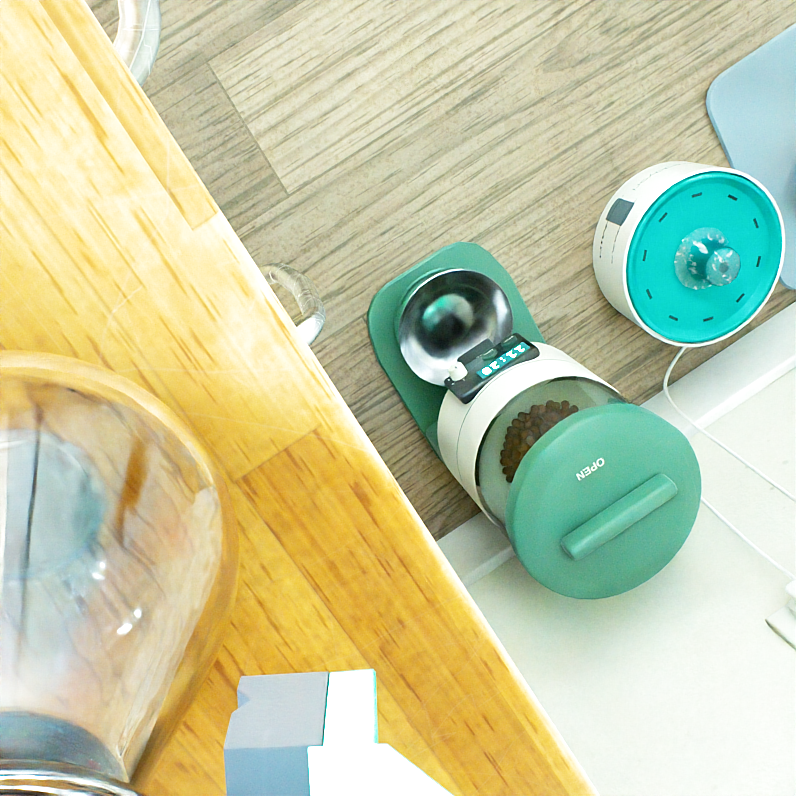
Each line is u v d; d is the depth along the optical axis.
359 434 0.213
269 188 1.102
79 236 0.185
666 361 1.300
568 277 1.228
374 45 1.083
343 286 1.158
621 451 0.950
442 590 0.229
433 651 0.234
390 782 0.097
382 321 1.176
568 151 1.177
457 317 1.191
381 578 0.224
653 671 0.986
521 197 1.179
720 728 0.902
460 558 1.242
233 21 1.039
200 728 0.224
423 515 1.279
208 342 0.197
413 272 1.167
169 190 0.187
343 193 1.124
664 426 0.958
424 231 1.162
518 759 0.250
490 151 1.152
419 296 1.162
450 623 0.233
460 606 0.232
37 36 0.173
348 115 1.099
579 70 1.150
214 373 0.200
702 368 1.305
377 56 1.088
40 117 0.177
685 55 1.177
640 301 1.165
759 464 1.139
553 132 1.165
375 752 0.103
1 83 0.174
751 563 1.033
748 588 1.009
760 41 1.196
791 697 0.892
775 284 1.203
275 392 0.204
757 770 0.854
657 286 1.170
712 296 1.194
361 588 0.224
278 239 1.122
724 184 1.149
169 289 0.192
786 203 1.271
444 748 0.243
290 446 0.209
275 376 0.203
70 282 0.187
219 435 0.204
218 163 1.080
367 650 0.229
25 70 0.174
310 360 0.205
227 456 0.206
